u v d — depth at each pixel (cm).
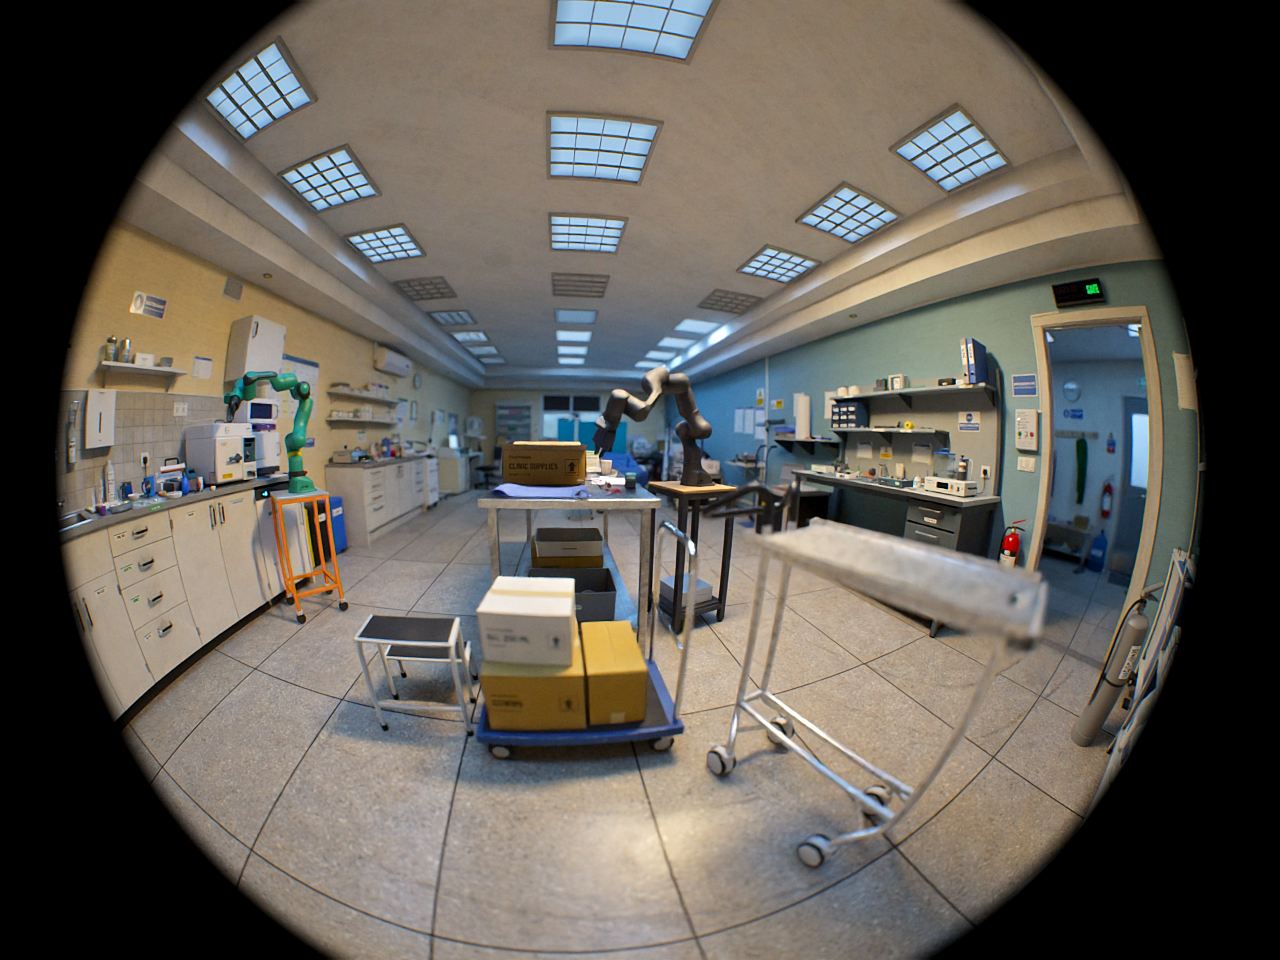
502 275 327.1
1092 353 132.6
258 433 164.6
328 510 174.8
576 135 135.6
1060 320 90.5
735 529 461.7
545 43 69.2
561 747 109.7
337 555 272.8
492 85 90.6
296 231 134.9
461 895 36.6
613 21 58.9
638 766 101.8
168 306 61.0
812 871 44.9
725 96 102.5
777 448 476.5
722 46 69.7
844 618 205.7
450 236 234.6
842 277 249.5
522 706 99.2
